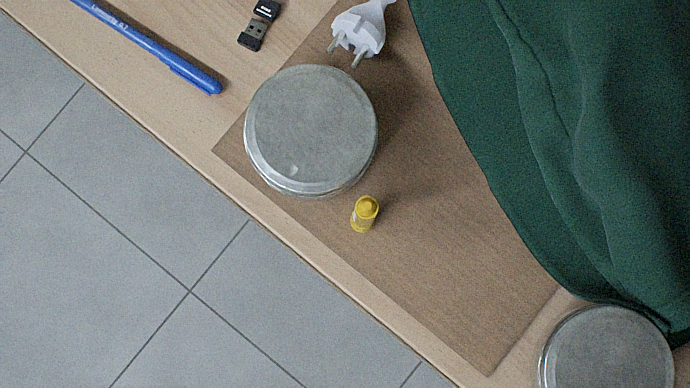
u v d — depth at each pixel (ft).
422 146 2.102
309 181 1.935
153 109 2.129
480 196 2.089
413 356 4.590
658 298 1.934
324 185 1.936
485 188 2.091
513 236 2.078
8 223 4.671
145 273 4.640
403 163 2.098
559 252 2.052
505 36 2.068
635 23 1.984
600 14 1.974
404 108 2.112
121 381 4.579
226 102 2.130
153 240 4.660
